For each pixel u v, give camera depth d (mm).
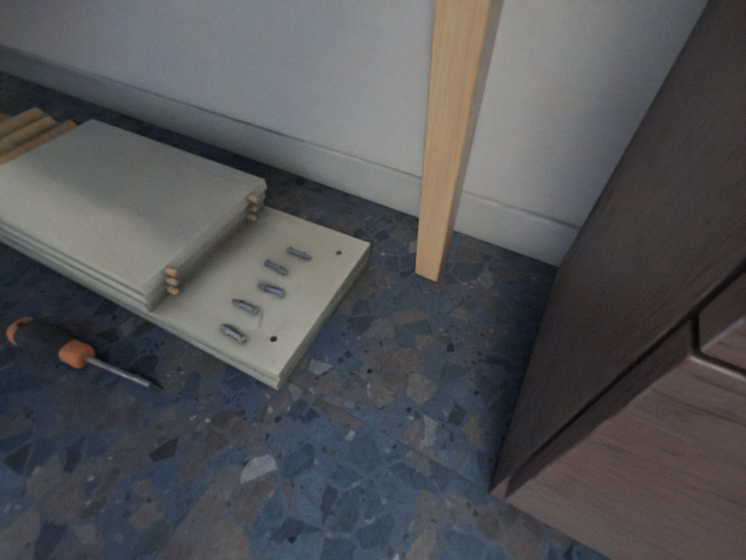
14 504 362
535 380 372
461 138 365
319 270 508
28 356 460
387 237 594
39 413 417
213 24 568
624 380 169
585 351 243
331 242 541
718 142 171
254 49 563
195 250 482
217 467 384
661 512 202
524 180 501
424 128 519
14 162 575
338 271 507
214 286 489
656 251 192
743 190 133
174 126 768
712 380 128
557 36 381
